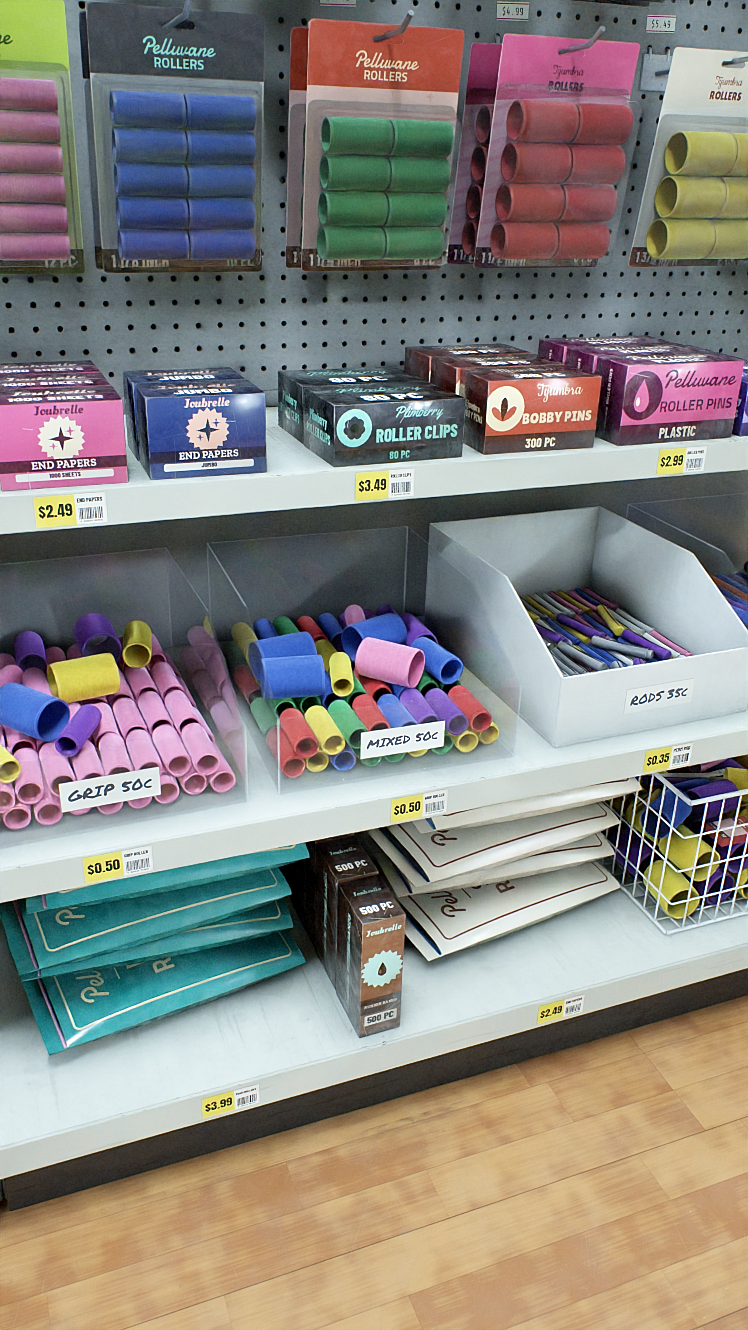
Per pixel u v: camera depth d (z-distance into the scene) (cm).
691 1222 113.5
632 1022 138.3
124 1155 115.1
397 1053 116.8
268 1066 112.3
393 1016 116.8
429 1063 127.1
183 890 114.5
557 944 131.2
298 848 115.9
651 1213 114.4
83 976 117.2
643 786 151.0
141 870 96.8
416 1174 118.0
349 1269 107.7
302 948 129.3
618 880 143.4
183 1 105.6
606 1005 126.8
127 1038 115.4
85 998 114.5
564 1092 129.1
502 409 106.1
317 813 101.4
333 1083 115.1
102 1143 106.5
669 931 133.2
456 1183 117.1
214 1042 115.2
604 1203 115.3
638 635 129.6
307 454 105.9
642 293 137.9
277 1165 118.6
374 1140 122.0
